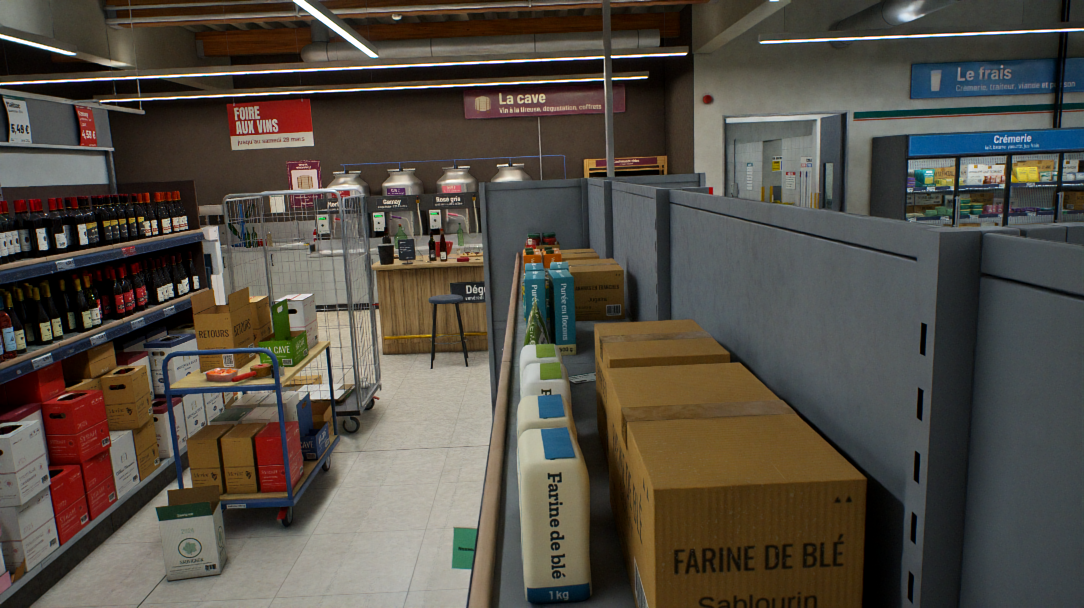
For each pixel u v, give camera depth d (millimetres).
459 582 3461
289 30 9951
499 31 10001
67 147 4989
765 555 645
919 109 9476
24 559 3329
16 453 3308
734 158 17125
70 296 4396
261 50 9990
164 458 4716
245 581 3549
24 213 4028
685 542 641
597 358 1271
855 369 753
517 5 7861
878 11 7947
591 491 1084
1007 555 518
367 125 11331
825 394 835
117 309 4587
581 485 781
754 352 1100
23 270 3642
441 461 4926
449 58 8181
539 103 11295
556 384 1075
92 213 4403
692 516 637
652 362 1065
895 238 658
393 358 7760
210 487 3704
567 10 9619
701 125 9467
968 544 565
